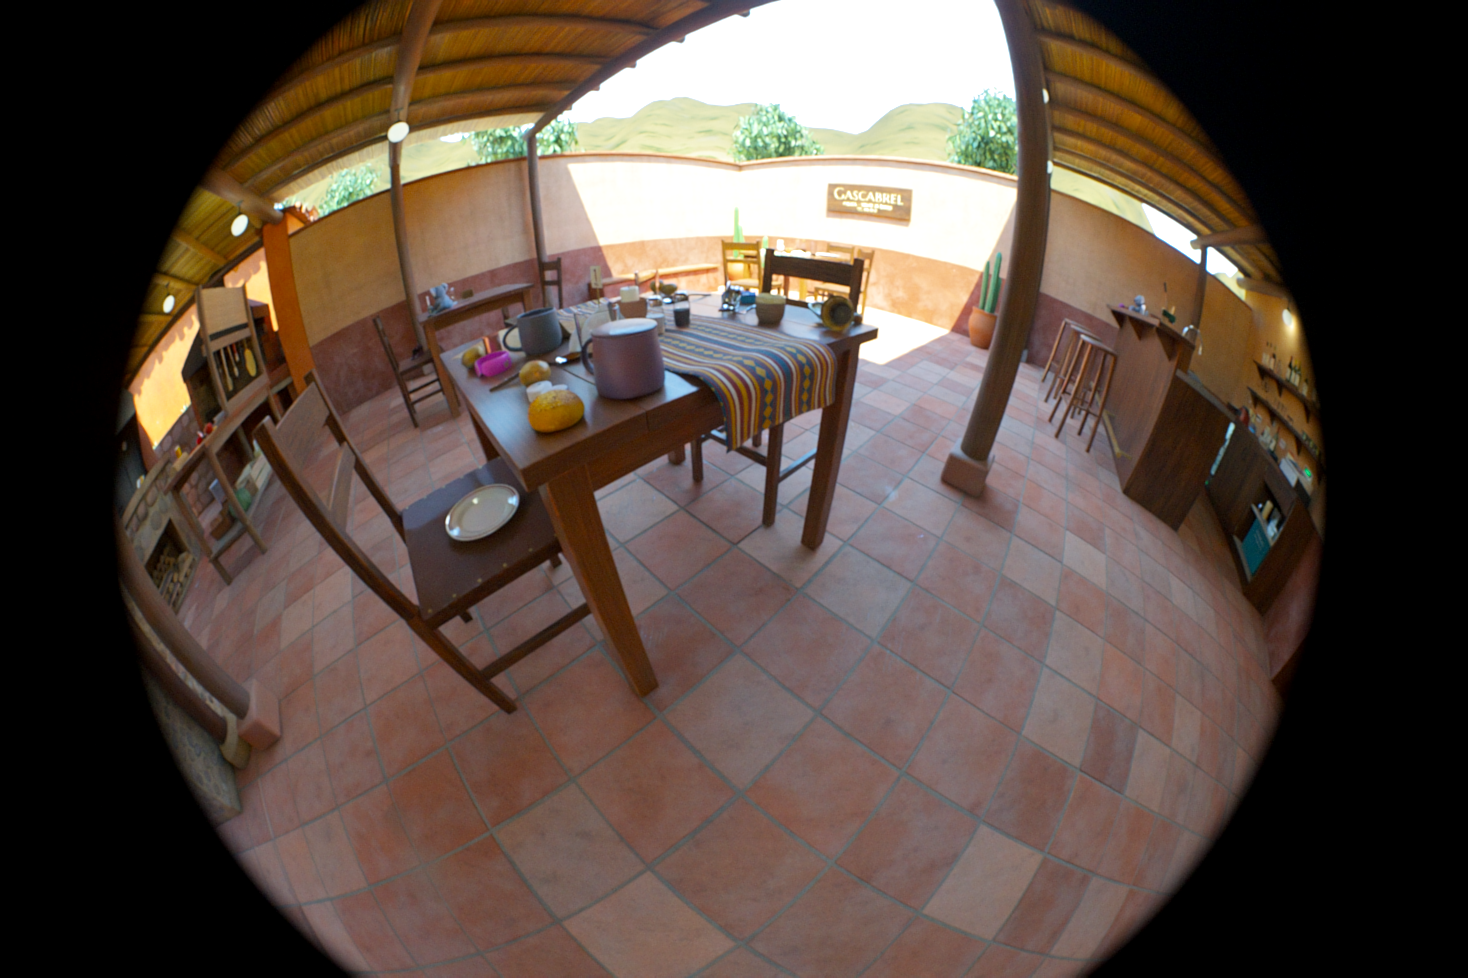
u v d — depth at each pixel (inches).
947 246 136.59
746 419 22.11
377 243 84.91
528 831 21.89
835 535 51.83
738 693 34.74
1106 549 44.78
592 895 17.82
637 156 144.42
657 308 37.29
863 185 145.92
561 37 37.89
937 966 8.28
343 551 14.79
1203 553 36.75
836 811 24.50
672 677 36.24
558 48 43.33
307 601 37.35
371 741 24.33
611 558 22.30
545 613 41.98
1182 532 43.77
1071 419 87.10
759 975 11.62
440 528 27.92
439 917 10.71
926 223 137.16
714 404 23.85
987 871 15.57
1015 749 25.23
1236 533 30.75
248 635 26.86
